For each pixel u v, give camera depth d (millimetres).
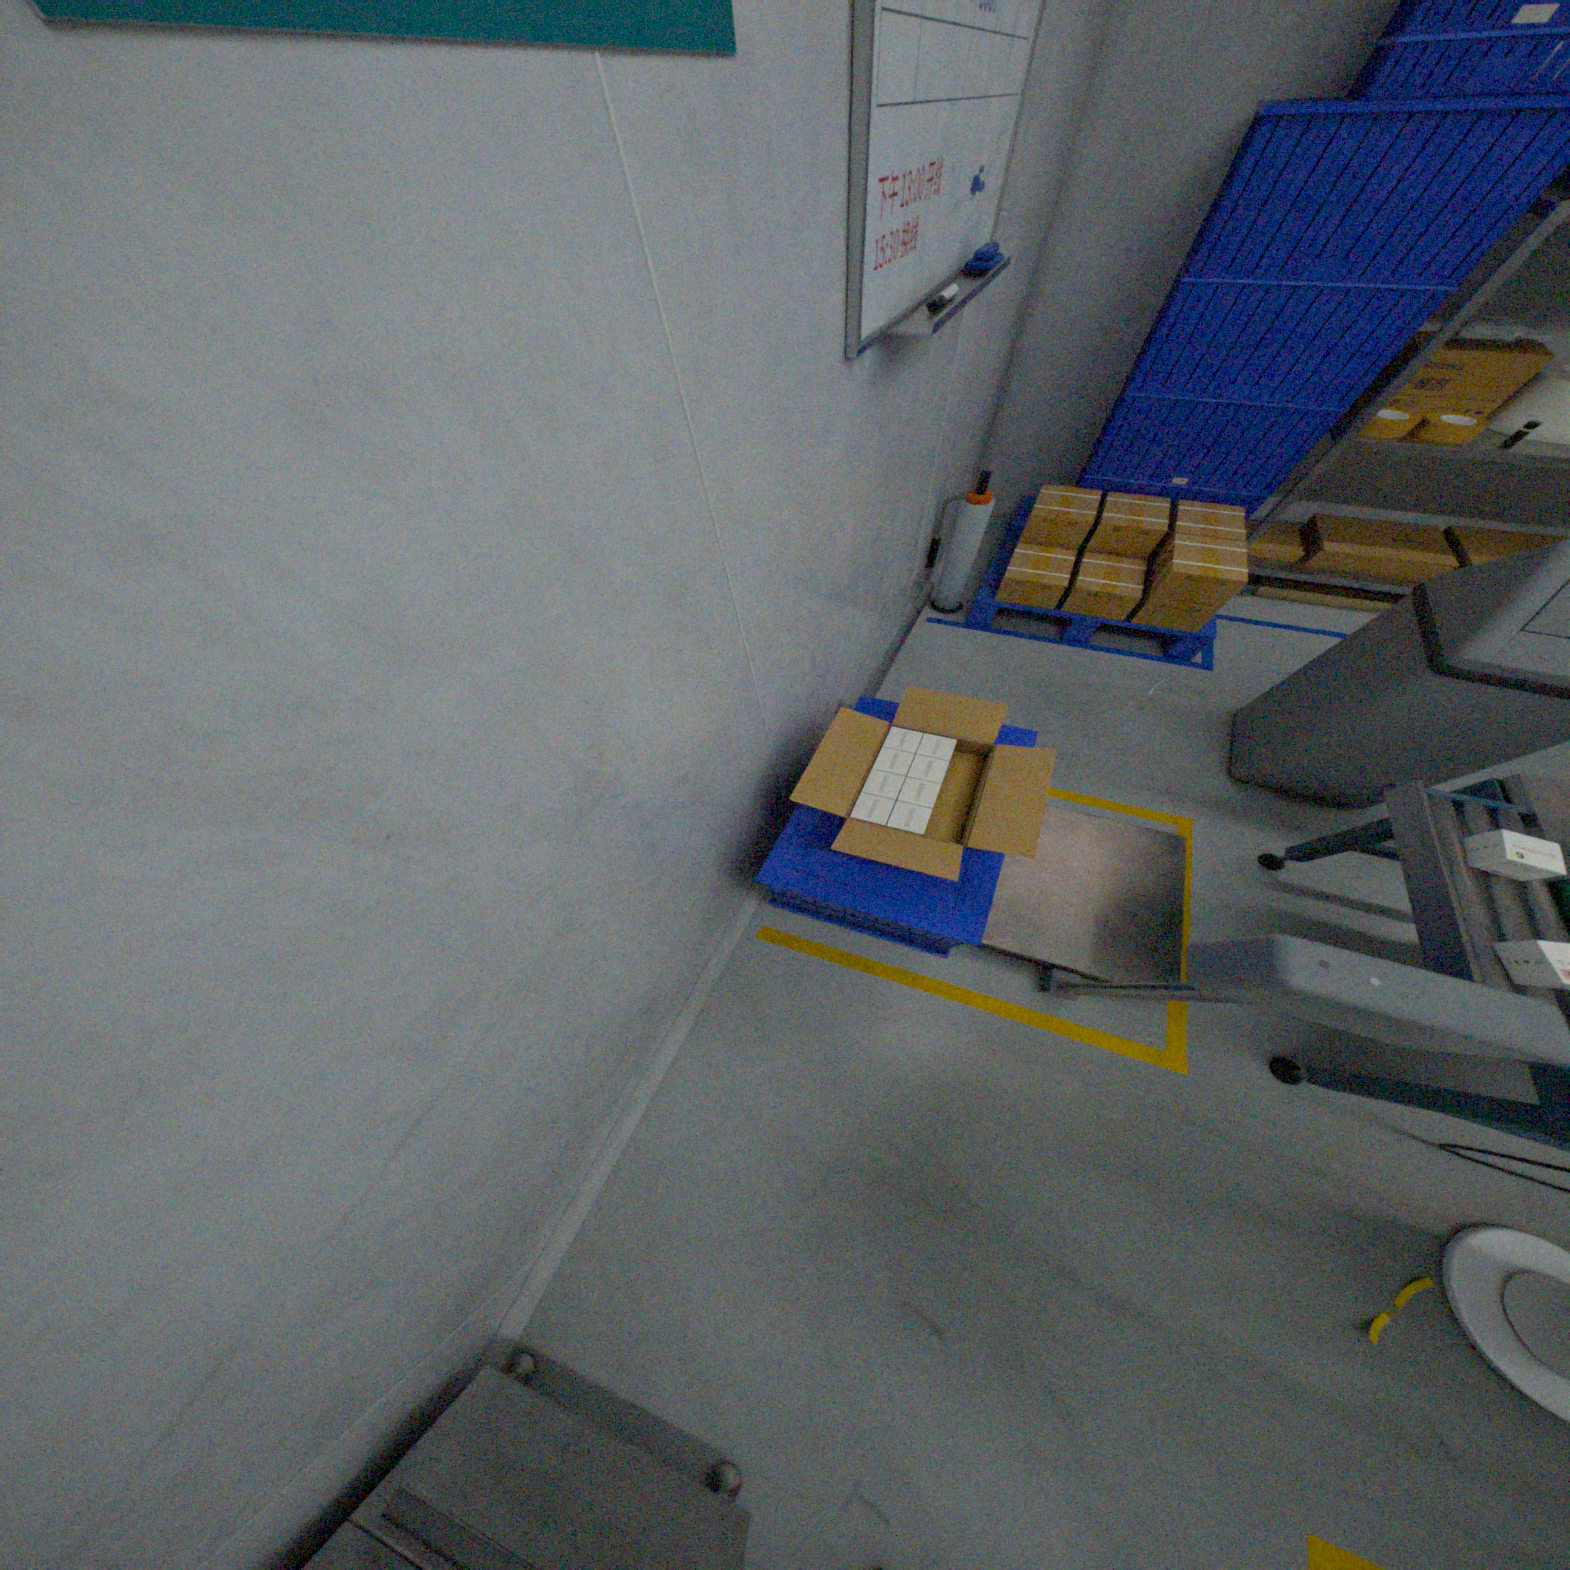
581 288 295
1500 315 1476
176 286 169
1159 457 1715
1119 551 1796
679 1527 641
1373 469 1892
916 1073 1084
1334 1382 814
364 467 234
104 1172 248
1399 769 1250
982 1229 933
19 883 188
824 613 978
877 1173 985
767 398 515
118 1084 240
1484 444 1438
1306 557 1905
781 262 452
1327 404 1467
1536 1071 685
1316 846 1204
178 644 202
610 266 306
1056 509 1778
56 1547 299
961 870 932
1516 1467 761
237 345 186
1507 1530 729
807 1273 904
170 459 182
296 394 205
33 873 190
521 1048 567
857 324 601
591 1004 693
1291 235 1210
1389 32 1054
